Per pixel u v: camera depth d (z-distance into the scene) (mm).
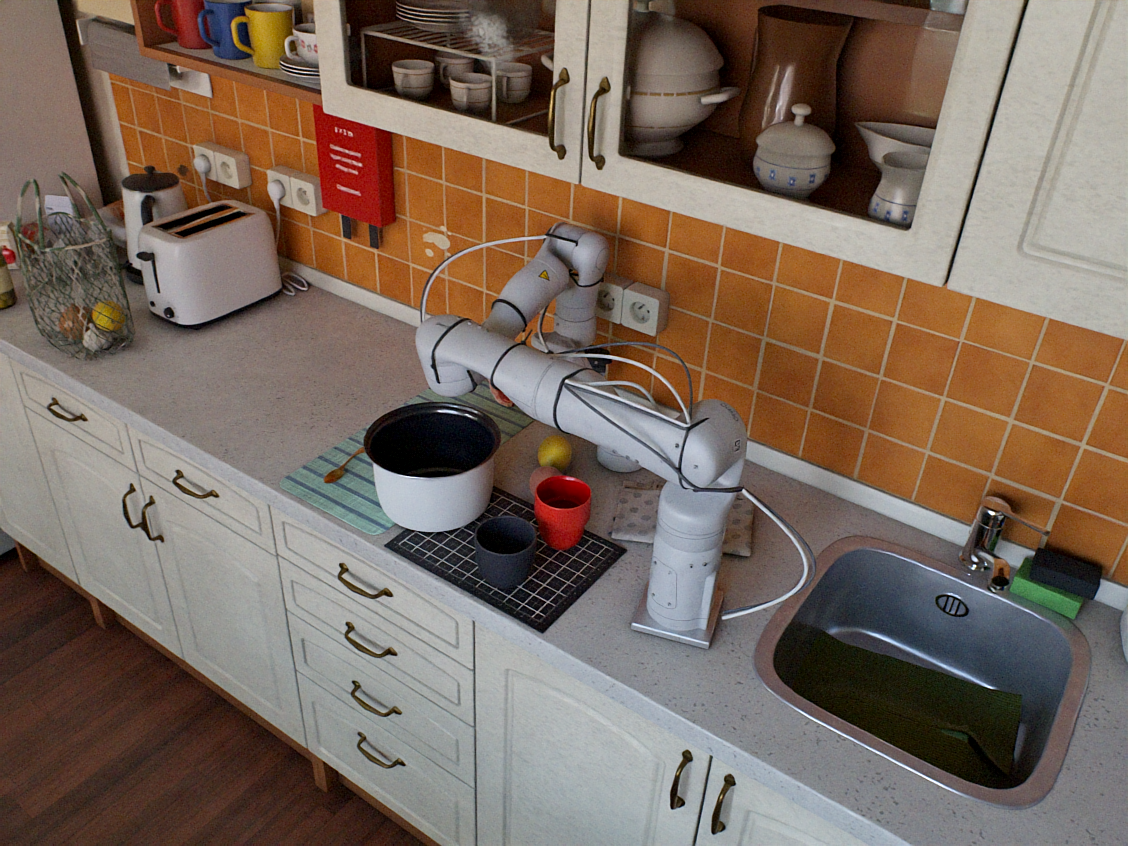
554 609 1368
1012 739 1422
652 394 1795
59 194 2381
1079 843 1099
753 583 1438
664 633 1329
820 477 1644
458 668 1513
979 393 1431
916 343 1454
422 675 1587
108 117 2436
